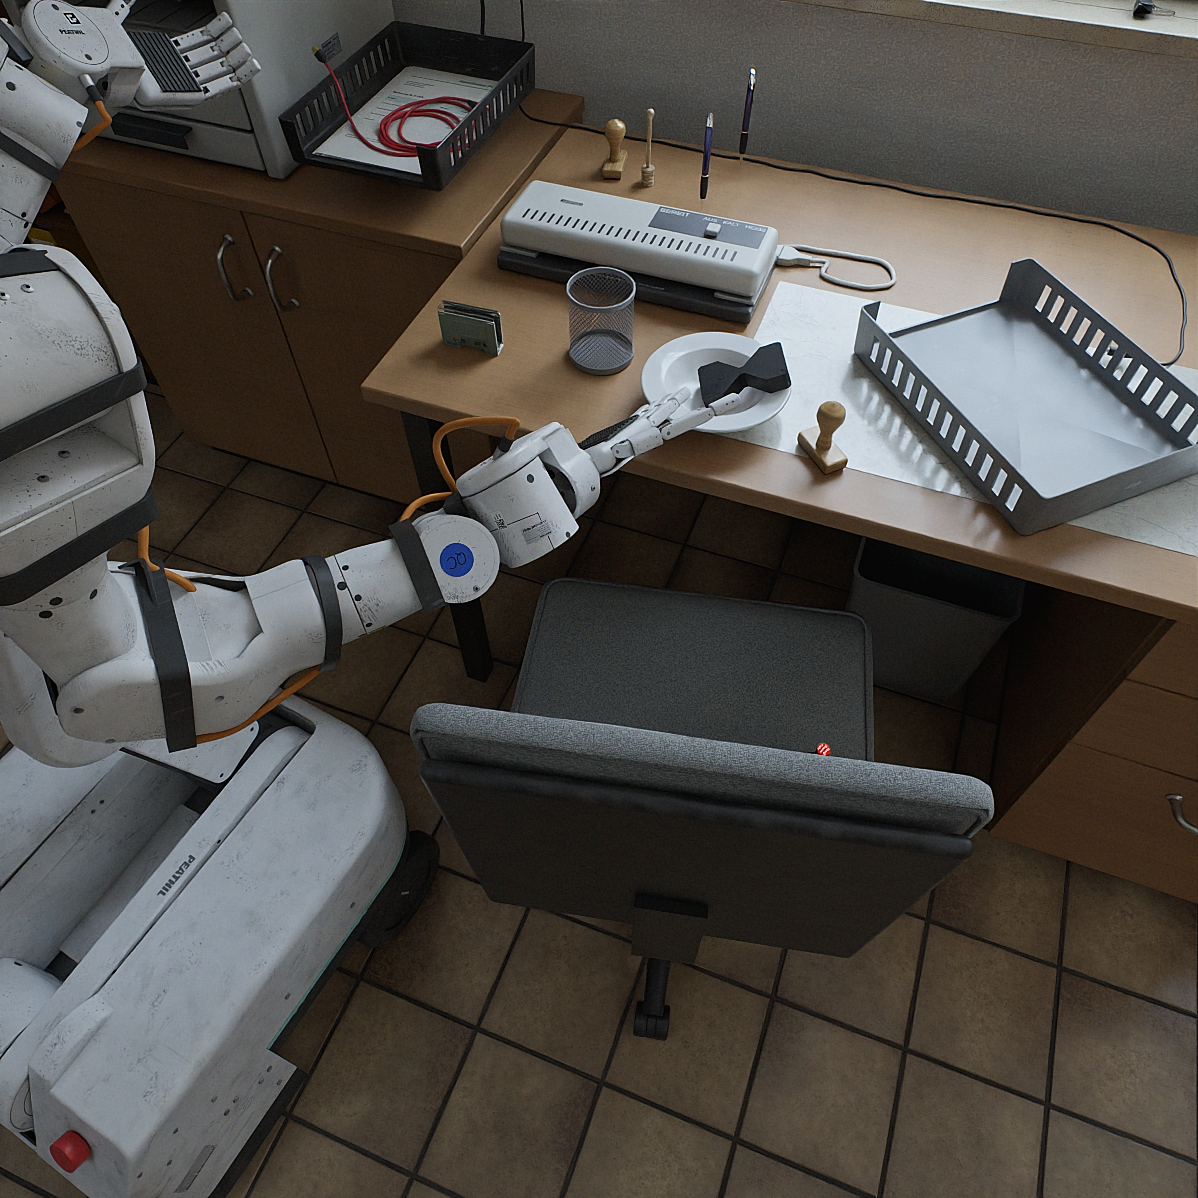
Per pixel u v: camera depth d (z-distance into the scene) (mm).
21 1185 1255
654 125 1590
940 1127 1283
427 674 1735
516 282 1232
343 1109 1305
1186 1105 1296
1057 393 1082
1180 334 1149
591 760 654
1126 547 948
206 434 1982
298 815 1168
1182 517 971
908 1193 1238
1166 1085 1311
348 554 782
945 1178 1247
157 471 2061
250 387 1789
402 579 776
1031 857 1511
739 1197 1237
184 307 1672
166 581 727
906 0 1260
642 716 1149
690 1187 1245
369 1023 1372
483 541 793
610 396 1095
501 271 1247
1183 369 1111
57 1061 981
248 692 746
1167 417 1028
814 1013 1375
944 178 1481
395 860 1267
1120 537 957
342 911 1174
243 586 792
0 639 735
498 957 1426
